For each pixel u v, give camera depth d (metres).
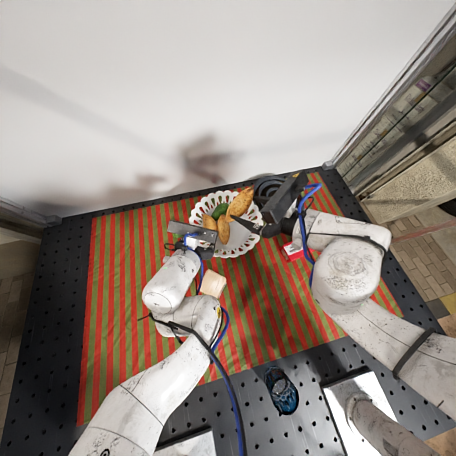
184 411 0.520
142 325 0.611
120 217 0.787
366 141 1.722
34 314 0.621
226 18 0.345
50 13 0.288
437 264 1.643
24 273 1.533
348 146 0.787
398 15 0.412
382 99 0.613
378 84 0.569
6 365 1.274
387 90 0.592
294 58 0.439
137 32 0.332
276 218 0.266
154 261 0.706
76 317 0.619
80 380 0.546
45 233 0.750
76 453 0.155
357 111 0.652
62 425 0.512
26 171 0.535
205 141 0.602
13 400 0.524
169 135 0.546
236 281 0.679
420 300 0.662
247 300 0.651
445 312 1.467
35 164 0.521
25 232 0.933
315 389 0.547
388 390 0.549
